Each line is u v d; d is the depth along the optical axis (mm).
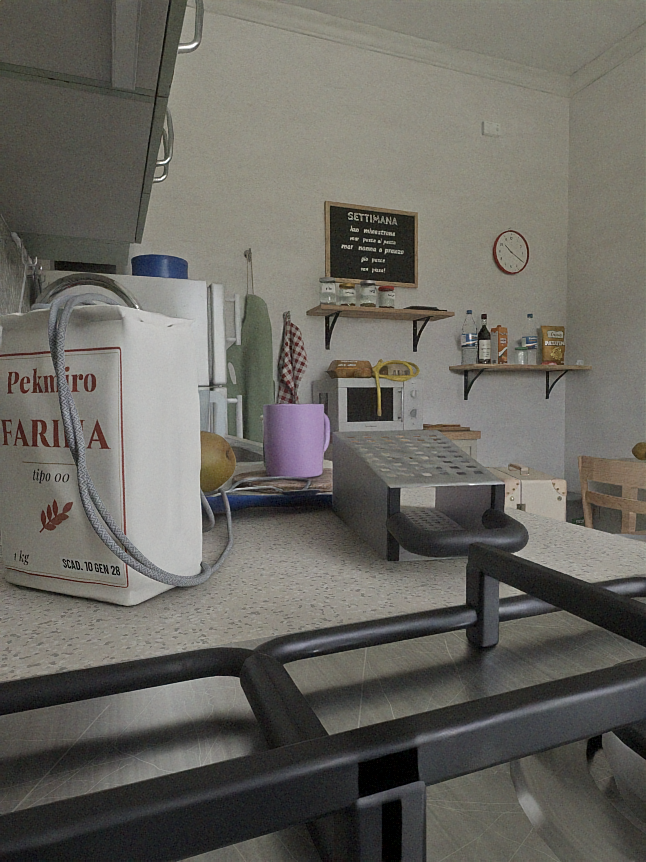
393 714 182
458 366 3180
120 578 293
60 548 306
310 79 2883
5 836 78
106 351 289
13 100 820
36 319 312
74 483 299
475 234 3293
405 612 285
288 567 365
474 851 126
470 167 3258
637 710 120
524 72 3310
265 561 379
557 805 136
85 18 647
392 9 2803
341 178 2972
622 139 3145
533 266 3458
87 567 301
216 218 2746
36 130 910
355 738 100
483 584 227
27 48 701
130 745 167
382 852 98
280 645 199
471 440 2863
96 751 164
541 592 196
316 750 97
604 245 3281
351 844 96
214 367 1968
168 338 316
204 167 2713
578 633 243
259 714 158
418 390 2748
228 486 721
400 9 2803
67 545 303
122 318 290
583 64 3282
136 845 83
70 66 739
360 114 2993
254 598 308
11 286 1414
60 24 657
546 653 224
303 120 2881
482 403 3371
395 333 3135
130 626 271
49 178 1104
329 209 2929
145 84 782
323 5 2769
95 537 295
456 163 3222
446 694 194
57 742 169
